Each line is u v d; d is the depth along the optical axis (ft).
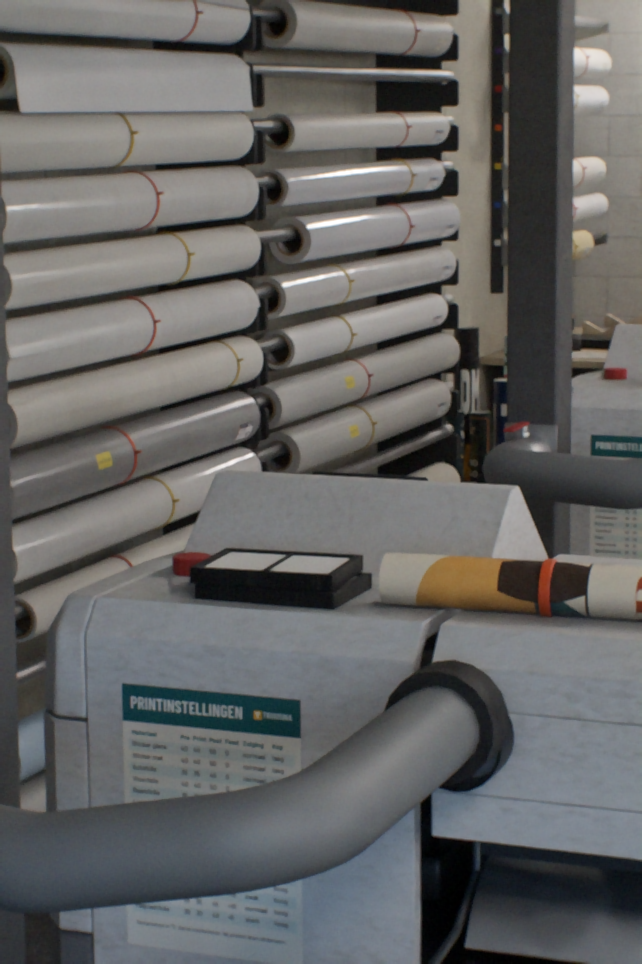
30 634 16.737
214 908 8.065
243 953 8.049
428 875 8.495
